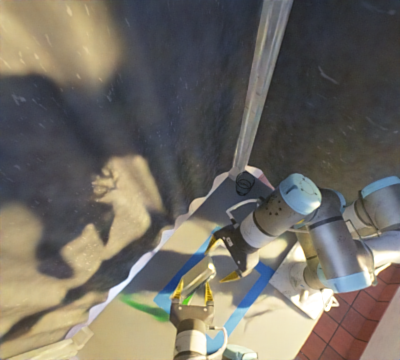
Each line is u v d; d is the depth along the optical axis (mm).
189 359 384
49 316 556
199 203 1020
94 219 452
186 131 519
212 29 371
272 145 783
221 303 774
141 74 323
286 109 630
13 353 531
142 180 495
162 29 303
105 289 729
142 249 756
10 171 270
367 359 1242
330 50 441
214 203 897
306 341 1402
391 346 1172
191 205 957
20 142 257
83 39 239
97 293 684
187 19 324
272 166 851
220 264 818
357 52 416
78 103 288
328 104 521
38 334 569
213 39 387
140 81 332
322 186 736
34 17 207
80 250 473
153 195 572
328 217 362
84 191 378
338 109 519
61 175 324
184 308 499
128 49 289
